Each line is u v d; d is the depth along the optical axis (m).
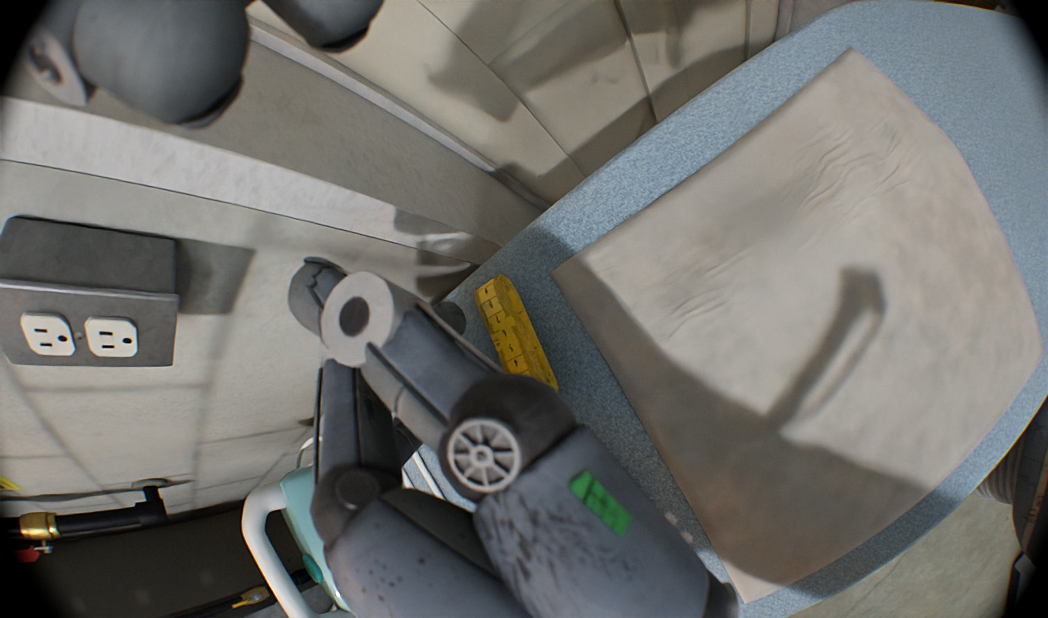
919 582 0.365
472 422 0.069
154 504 0.258
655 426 0.181
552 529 0.059
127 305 0.076
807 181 0.139
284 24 0.172
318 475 0.077
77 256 0.053
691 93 0.571
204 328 0.170
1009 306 0.062
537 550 0.057
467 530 0.068
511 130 0.453
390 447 0.091
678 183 0.183
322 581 0.264
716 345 0.166
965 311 0.087
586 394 0.202
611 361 0.196
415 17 0.238
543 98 0.439
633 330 0.191
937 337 0.099
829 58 0.128
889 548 0.093
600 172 0.207
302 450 0.350
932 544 0.391
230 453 0.379
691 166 0.179
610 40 0.380
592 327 0.202
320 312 0.096
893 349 0.116
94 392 0.112
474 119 0.402
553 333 0.215
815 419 0.137
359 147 0.203
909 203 0.110
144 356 0.100
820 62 0.132
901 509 0.096
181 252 0.117
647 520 0.065
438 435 0.077
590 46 0.379
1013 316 0.059
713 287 0.163
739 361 0.161
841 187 0.127
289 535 0.973
